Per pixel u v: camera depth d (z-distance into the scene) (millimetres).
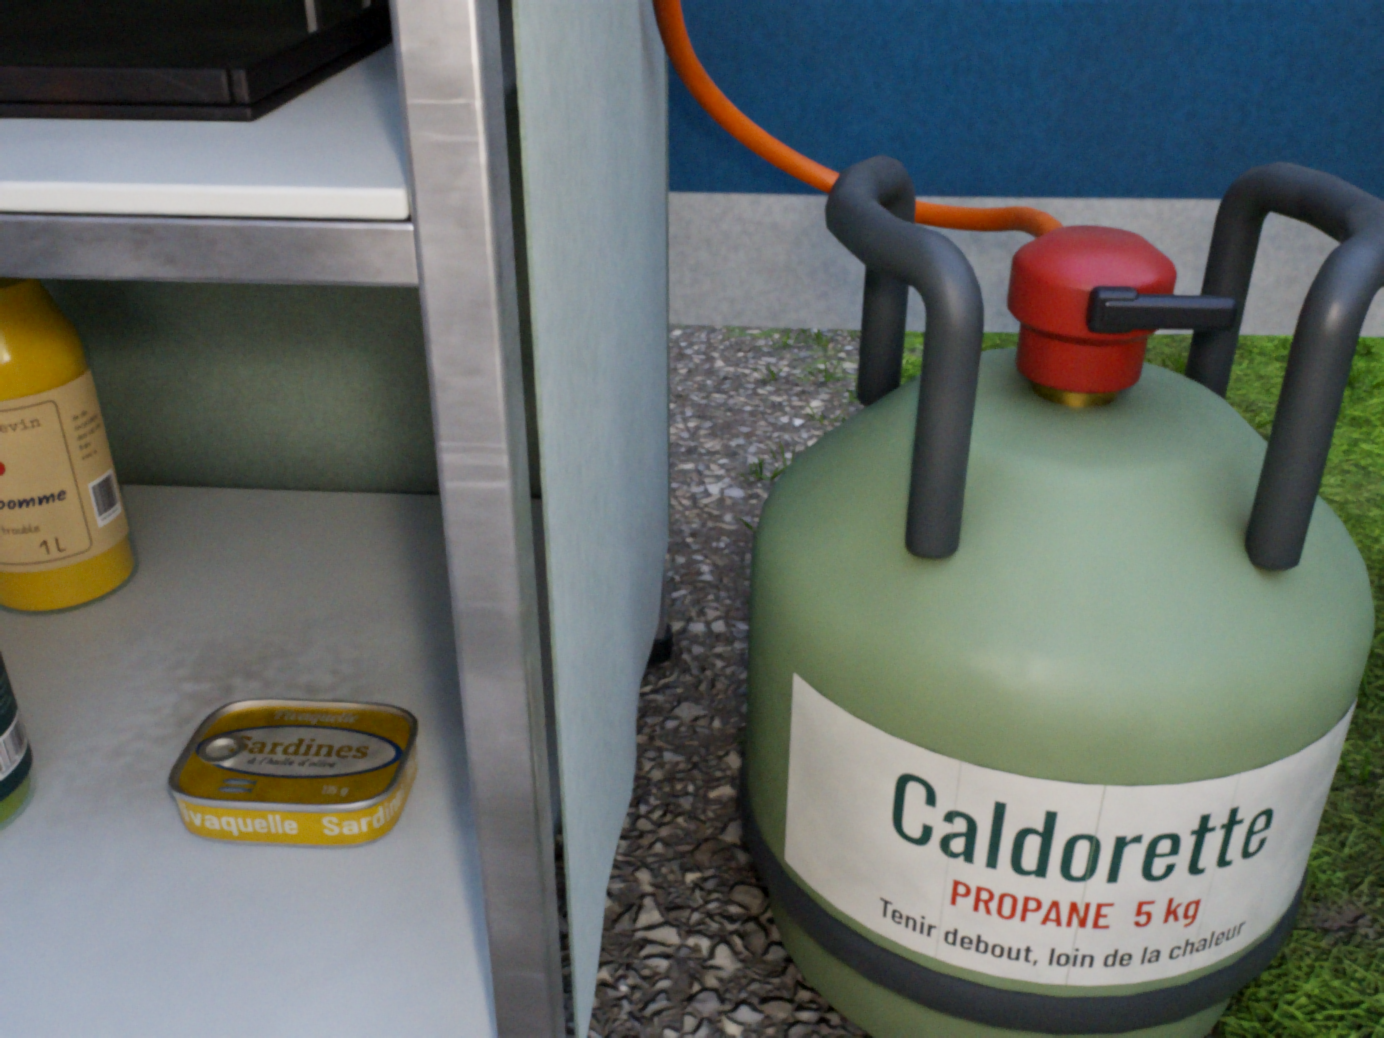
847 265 1083
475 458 349
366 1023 497
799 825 596
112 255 332
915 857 545
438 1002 506
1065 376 544
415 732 610
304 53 423
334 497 879
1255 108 1013
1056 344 541
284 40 493
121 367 861
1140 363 550
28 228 330
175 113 385
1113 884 523
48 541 724
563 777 434
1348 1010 650
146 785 618
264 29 518
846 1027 640
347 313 831
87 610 754
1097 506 510
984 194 1050
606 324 490
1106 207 1053
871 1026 628
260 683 691
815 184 746
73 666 704
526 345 831
